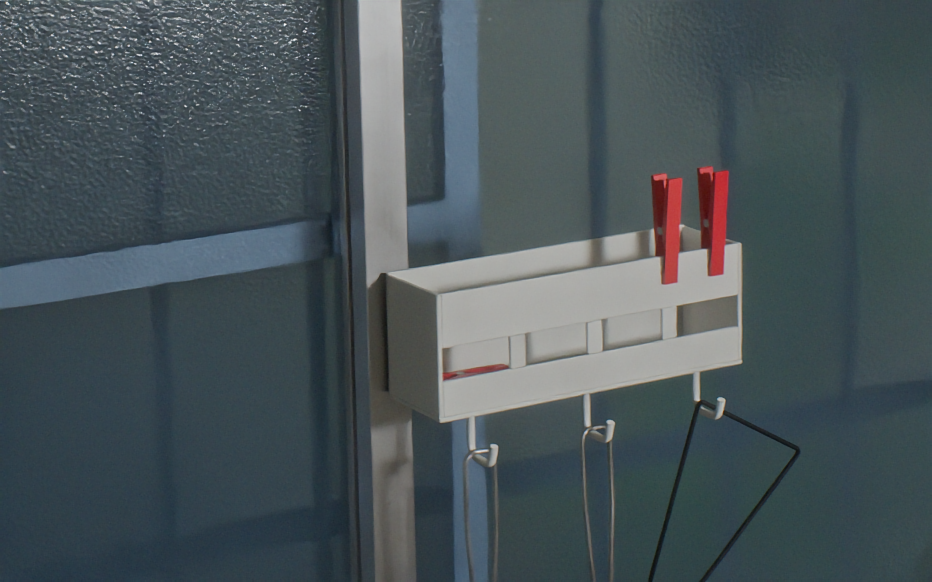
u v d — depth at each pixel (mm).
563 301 1473
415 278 1494
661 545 1542
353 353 1520
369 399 1501
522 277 1532
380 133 1476
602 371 1494
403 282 1467
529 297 1461
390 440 1511
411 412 1516
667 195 1490
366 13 1460
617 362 1498
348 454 1536
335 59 1493
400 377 1484
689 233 1578
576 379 1486
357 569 1544
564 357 1556
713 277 1524
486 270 1518
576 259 1549
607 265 1486
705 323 1572
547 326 1470
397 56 1474
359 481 1526
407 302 1464
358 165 1479
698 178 1520
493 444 1446
